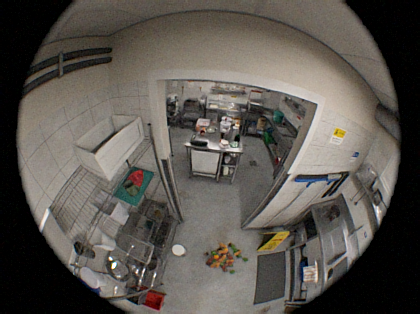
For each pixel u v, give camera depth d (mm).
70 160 382
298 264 715
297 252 918
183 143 3700
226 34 452
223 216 1881
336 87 438
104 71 558
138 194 782
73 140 410
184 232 1572
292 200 1077
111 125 712
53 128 246
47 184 163
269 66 505
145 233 788
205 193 2300
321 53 368
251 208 2010
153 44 504
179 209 1450
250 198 2211
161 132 808
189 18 415
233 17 391
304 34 344
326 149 684
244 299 480
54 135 256
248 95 4124
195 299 525
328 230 662
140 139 716
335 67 373
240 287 711
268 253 1186
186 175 2666
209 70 562
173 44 504
